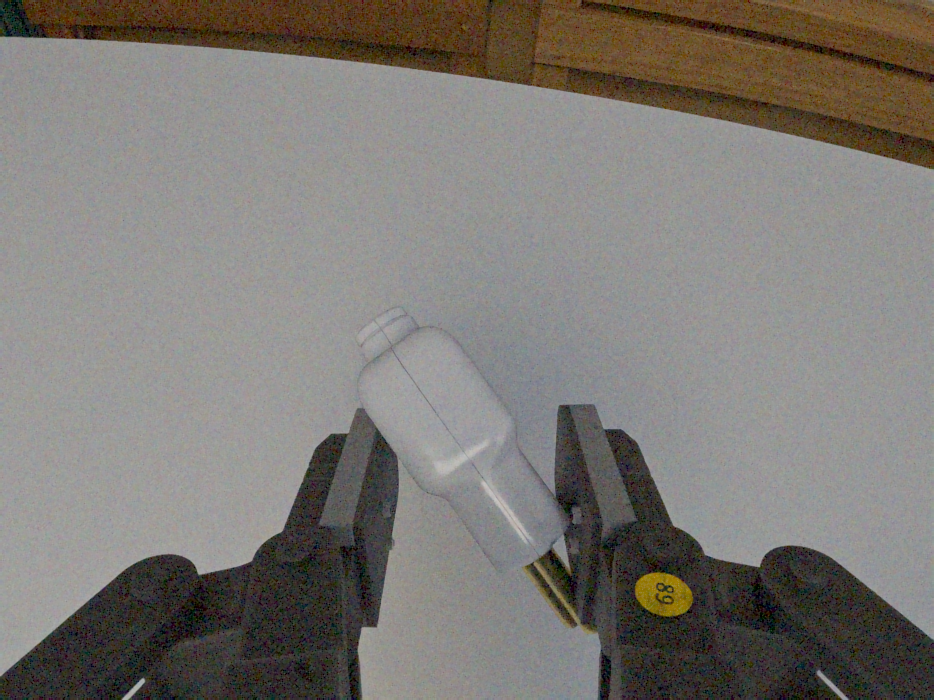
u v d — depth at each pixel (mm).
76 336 314
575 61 703
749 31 691
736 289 338
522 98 404
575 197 365
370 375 99
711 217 361
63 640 65
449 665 248
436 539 272
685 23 700
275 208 356
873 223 365
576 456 100
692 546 78
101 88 405
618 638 65
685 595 70
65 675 60
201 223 350
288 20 714
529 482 100
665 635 65
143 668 65
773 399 307
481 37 698
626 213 360
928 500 283
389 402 98
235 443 290
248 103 397
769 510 281
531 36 772
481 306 328
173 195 360
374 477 97
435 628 255
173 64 417
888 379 314
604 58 693
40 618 249
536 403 304
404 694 243
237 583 80
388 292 331
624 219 358
